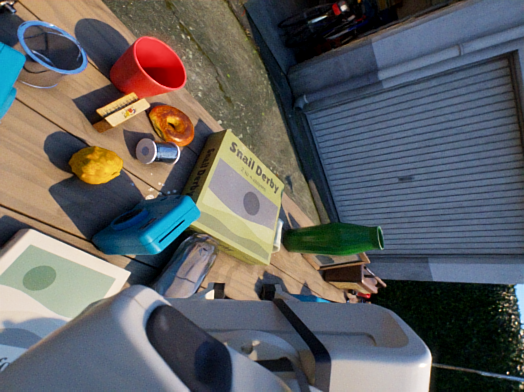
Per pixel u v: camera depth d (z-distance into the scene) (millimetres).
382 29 2870
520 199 2837
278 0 3574
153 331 71
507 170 2799
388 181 3357
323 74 3103
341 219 3833
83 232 407
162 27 1689
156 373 64
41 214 369
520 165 2738
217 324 160
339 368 124
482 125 2759
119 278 403
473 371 1866
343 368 124
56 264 342
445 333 3619
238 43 2452
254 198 697
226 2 2419
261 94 2627
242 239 622
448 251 3336
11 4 366
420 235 3417
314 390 93
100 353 66
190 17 1946
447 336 3634
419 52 2648
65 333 71
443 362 3799
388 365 126
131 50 435
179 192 577
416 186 3248
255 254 652
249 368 86
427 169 3120
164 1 1751
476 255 3207
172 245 535
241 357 89
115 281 398
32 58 331
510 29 2242
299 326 150
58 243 349
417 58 2590
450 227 3230
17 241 317
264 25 3024
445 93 2800
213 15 2201
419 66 2599
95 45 483
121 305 72
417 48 2644
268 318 169
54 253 343
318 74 3126
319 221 3231
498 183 2882
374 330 163
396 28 2752
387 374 126
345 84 2912
